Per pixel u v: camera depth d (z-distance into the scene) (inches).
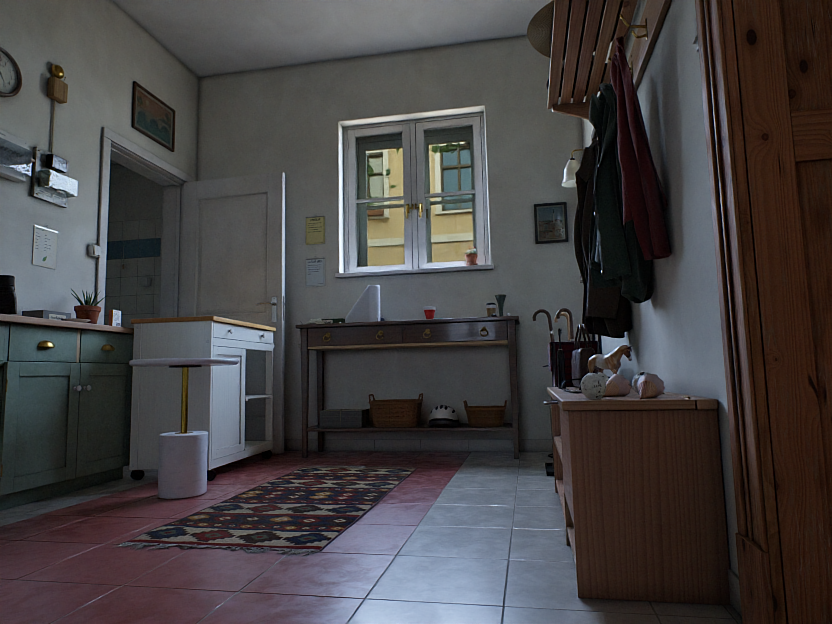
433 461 136.00
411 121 169.19
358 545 70.29
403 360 158.03
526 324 152.63
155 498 100.74
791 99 43.33
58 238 123.04
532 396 150.37
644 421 53.02
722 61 44.26
